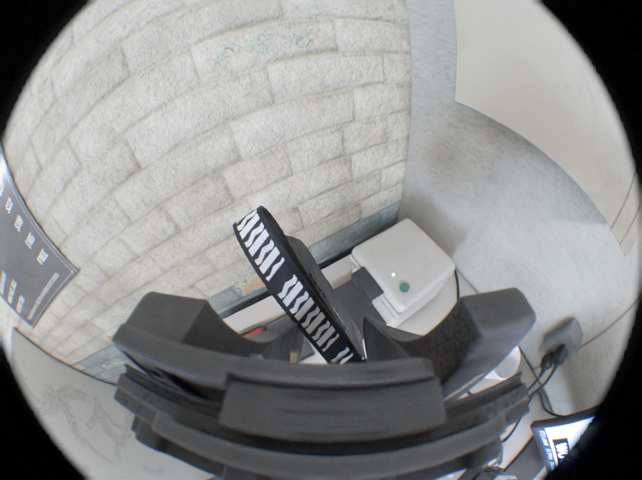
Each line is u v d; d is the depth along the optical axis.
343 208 0.494
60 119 0.079
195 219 0.327
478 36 0.097
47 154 0.087
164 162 0.241
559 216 0.160
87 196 0.183
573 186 0.116
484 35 0.089
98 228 0.223
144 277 0.337
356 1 0.167
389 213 0.600
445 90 0.267
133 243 0.283
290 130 0.307
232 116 0.251
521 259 0.266
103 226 0.228
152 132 0.201
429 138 0.374
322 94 0.288
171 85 0.174
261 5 0.142
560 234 0.165
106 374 0.448
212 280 0.440
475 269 0.404
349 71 0.270
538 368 0.217
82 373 0.346
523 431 0.134
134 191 0.236
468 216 0.373
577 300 0.130
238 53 0.188
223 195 0.328
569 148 0.075
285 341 0.092
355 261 0.403
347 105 0.316
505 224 0.285
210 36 0.152
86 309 0.275
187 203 0.302
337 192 0.449
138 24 0.075
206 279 0.433
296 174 0.376
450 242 0.459
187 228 0.336
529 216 0.225
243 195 0.349
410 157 0.459
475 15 0.073
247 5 0.134
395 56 0.271
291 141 0.327
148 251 0.315
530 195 0.210
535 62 0.055
